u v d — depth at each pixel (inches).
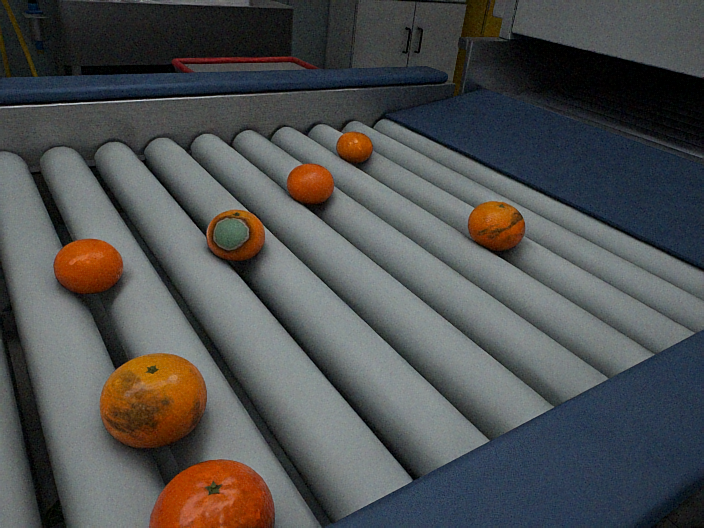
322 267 23.01
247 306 18.94
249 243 21.17
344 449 14.11
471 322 20.34
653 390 12.61
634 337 20.90
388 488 13.19
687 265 25.03
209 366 16.46
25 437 19.60
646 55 35.89
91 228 22.73
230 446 13.79
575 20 39.42
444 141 36.53
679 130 41.06
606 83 54.25
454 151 35.87
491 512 9.42
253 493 10.99
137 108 31.27
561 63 49.25
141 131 31.98
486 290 22.99
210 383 15.65
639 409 12.01
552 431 11.19
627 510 9.73
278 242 23.30
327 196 26.94
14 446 13.74
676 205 28.99
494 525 9.21
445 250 24.87
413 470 15.23
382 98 40.28
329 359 18.17
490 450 10.59
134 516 11.93
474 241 25.35
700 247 25.73
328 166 31.96
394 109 41.36
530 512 9.50
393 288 20.87
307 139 34.97
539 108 41.31
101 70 117.25
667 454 10.96
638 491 10.11
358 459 13.84
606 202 29.39
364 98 39.42
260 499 11.03
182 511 10.45
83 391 14.87
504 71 45.82
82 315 17.97
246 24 107.28
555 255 24.57
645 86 55.57
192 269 20.96
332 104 38.19
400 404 15.92
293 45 138.24
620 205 29.10
